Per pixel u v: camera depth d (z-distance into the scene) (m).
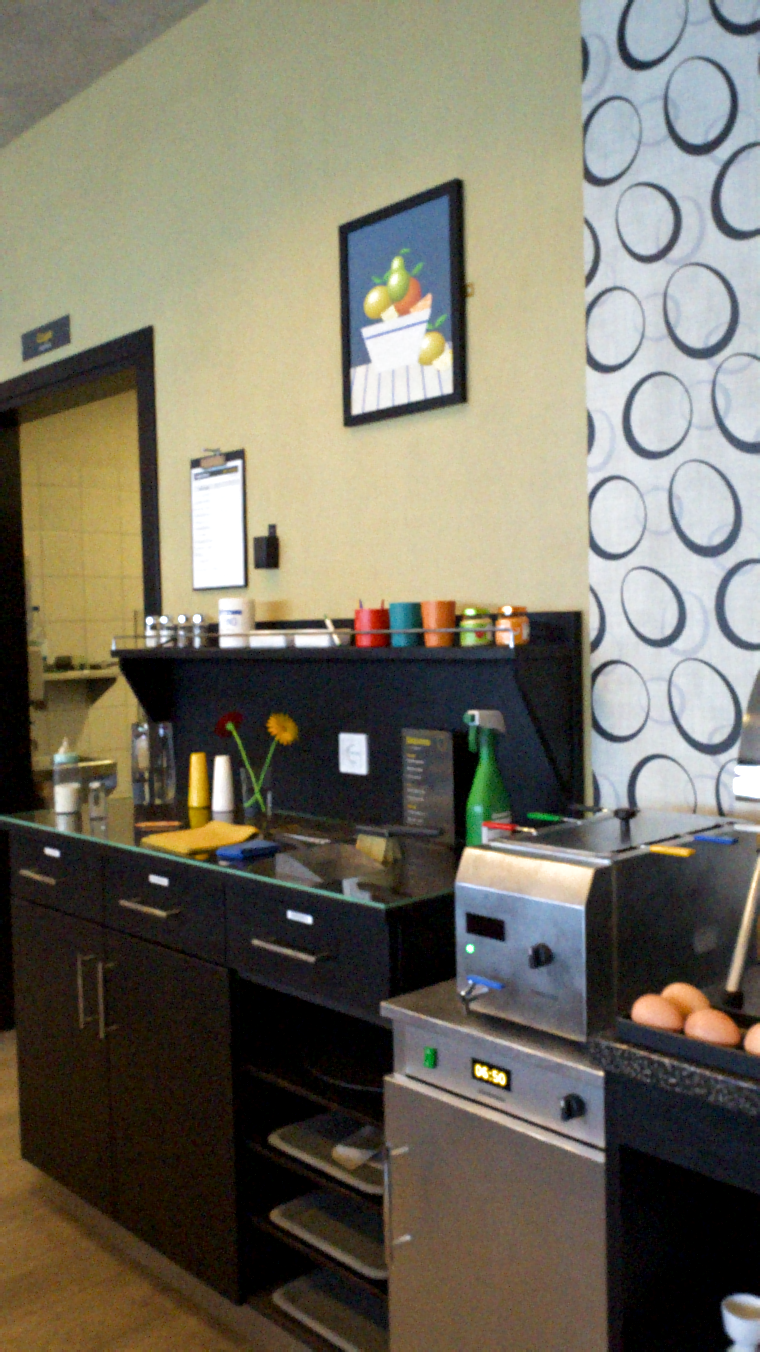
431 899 1.820
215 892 2.110
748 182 1.802
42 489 5.126
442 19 2.249
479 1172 1.544
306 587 2.631
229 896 2.078
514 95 2.129
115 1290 2.371
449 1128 1.581
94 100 3.196
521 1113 1.517
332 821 2.557
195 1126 2.195
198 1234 2.206
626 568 2.000
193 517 2.928
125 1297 2.345
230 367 2.801
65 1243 2.559
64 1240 2.572
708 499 1.879
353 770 2.485
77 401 3.554
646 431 1.958
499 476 2.199
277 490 2.691
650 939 1.539
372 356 2.420
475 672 2.227
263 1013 2.146
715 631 1.881
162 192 2.976
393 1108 1.662
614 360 1.998
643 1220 1.266
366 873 1.977
